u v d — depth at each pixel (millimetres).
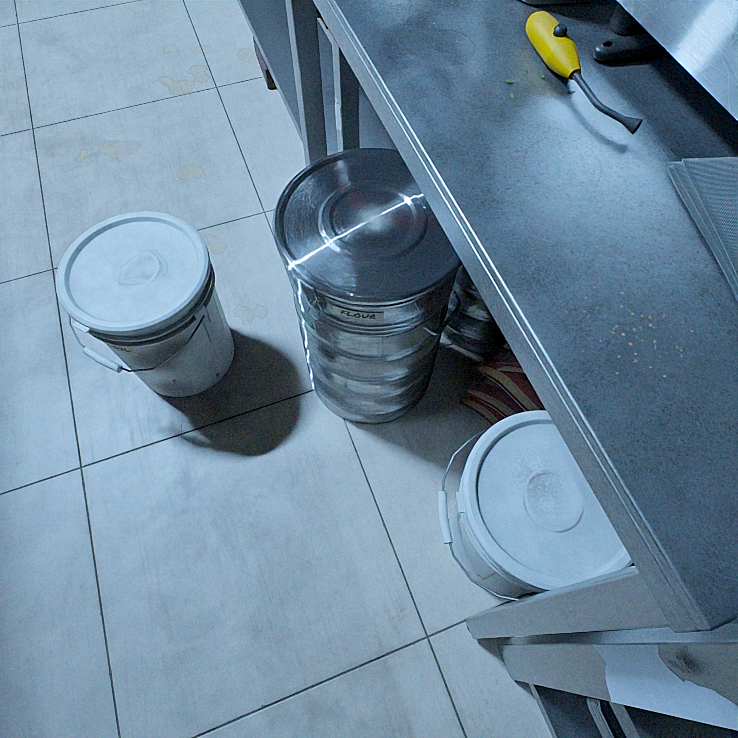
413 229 861
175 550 1141
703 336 418
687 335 418
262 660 1050
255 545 1148
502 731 1002
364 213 878
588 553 820
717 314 427
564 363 406
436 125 523
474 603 1101
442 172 495
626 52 561
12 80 1827
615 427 383
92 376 1325
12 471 1214
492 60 570
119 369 1078
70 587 1106
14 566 1123
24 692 1021
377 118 1599
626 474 367
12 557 1131
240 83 1833
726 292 437
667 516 355
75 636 1065
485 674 1044
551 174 495
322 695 1025
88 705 1013
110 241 1083
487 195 482
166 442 1250
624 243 459
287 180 1631
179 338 1082
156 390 1283
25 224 1541
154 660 1048
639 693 537
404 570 1128
